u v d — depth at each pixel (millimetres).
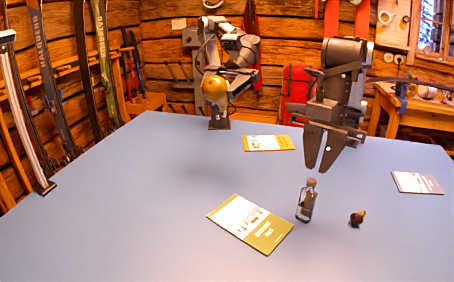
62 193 591
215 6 1826
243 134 922
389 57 1669
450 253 346
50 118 1343
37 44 1043
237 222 519
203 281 387
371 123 1888
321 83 343
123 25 1898
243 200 585
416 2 1383
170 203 584
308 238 470
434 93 1352
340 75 377
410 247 396
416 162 690
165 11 2055
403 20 1456
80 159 761
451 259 331
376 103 1802
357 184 622
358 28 1502
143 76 2382
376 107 1815
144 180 668
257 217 531
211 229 508
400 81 1265
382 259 388
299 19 1797
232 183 657
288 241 468
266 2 1795
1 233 414
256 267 414
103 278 373
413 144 805
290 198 593
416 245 396
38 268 358
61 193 591
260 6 1821
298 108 1729
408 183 588
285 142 847
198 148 832
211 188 639
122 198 593
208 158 774
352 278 364
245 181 664
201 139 891
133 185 645
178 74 2300
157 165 738
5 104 994
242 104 2246
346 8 1626
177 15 2040
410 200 531
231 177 682
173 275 397
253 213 543
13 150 1014
